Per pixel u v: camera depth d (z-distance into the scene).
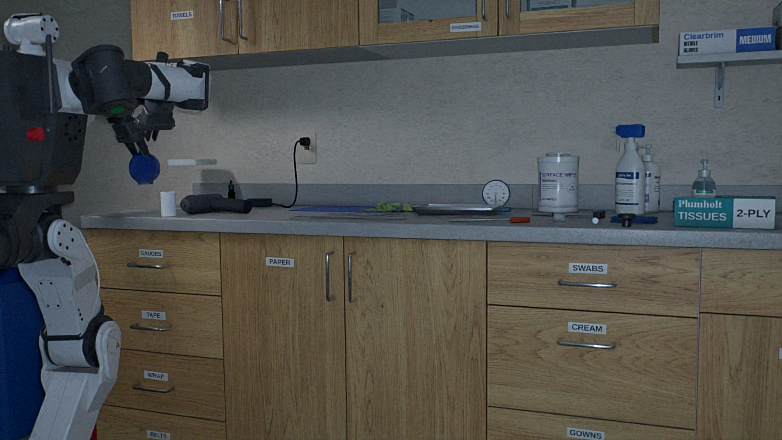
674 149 2.165
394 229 1.869
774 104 2.060
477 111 2.370
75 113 1.726
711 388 1.648
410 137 2.461
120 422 2.284
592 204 2.247
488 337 1.827
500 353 1.819
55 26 1.757
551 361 1.774
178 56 2.378
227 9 2.296
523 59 2.302
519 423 1.817
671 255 1.653
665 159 2.177
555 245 1.746
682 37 2.003
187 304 2.151
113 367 1.943
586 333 1.738
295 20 2.214
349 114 2.534
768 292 1.588
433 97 2.419
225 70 2.699
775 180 2.076
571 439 1.774
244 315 2.083
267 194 2.660
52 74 1.624
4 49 1.567
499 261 1.799
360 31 2.141
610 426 1.737
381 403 1.950
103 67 1.657
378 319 1.932
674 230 1.627
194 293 2.139
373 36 2.128
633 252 1.683
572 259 1.734
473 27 2.019
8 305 2.690
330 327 1.986
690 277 1.643
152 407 2.233
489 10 1.999
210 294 2.118
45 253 1.727
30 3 3.007
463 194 2.393
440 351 1.876
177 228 2.113
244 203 2.237
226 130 2.720
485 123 2.364
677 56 2.140
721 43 1.971
